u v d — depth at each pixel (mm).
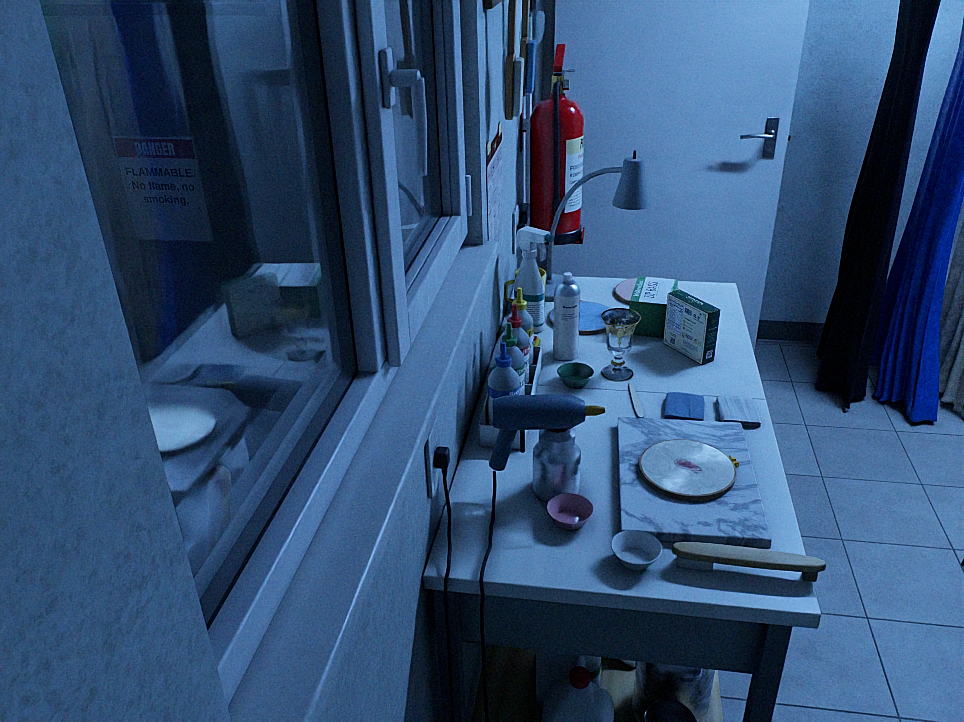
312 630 809
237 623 753
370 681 1029
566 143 2162
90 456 440
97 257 436
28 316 387
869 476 2892
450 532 1335
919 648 2233
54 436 411
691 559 1277
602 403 1716
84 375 431
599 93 3110
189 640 561
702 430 1586
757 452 1553
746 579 1266
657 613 1307
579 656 1665
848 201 3425
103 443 451
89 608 447
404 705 1227
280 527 868
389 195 1069
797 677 2159
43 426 402
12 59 368
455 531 1378
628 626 1331
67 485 423
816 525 2675
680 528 1342
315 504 924
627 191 1849
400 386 1212
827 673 2168
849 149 3324
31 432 394
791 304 3685
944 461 2958
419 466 1233
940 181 2882
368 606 1000
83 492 436
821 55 3172
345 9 927
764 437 1595
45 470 406
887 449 3029
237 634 743
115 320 456
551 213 2256
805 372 3528
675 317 1877
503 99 1870
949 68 3124
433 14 1399
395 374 1243
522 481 1492
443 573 1292
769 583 1258
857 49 3142
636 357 1883
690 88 3039
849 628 2299
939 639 2258
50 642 417
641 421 1618
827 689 2125
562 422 1365
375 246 1096
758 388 1753
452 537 1365
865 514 2717
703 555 1267
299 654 783
